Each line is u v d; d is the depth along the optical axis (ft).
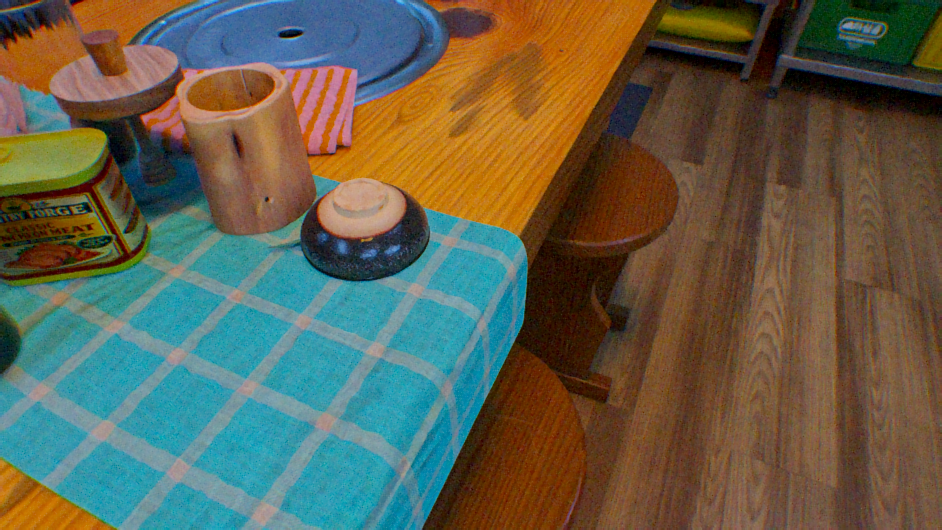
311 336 1.160
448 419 1.159
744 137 6.046
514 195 1.497
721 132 6.117
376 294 1.242
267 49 2.099
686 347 4.064
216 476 0.948
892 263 4.673
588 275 3.051
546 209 1.641
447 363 1.131
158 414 1.031
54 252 1.209
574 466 1.924
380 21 2.306
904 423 3.623
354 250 1.237
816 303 4.360
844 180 5.497
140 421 1.021
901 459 3.448
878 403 3.729
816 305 4.346
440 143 1.676
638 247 2.811
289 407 1.042
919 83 5.887
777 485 3.338
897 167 5.655
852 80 6.984
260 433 1.005
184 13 2.363
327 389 1.069
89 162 1.145
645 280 4.540
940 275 4.573
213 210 1.344
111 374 1.093
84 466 0.960
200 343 1.147
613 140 3.367
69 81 1.250
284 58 2.045
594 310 3.214
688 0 7.030
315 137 1.611
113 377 1.088
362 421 1.017
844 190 5.383
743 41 6.779
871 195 5.328
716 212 5.148
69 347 1.140
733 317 4.263
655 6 2.580
